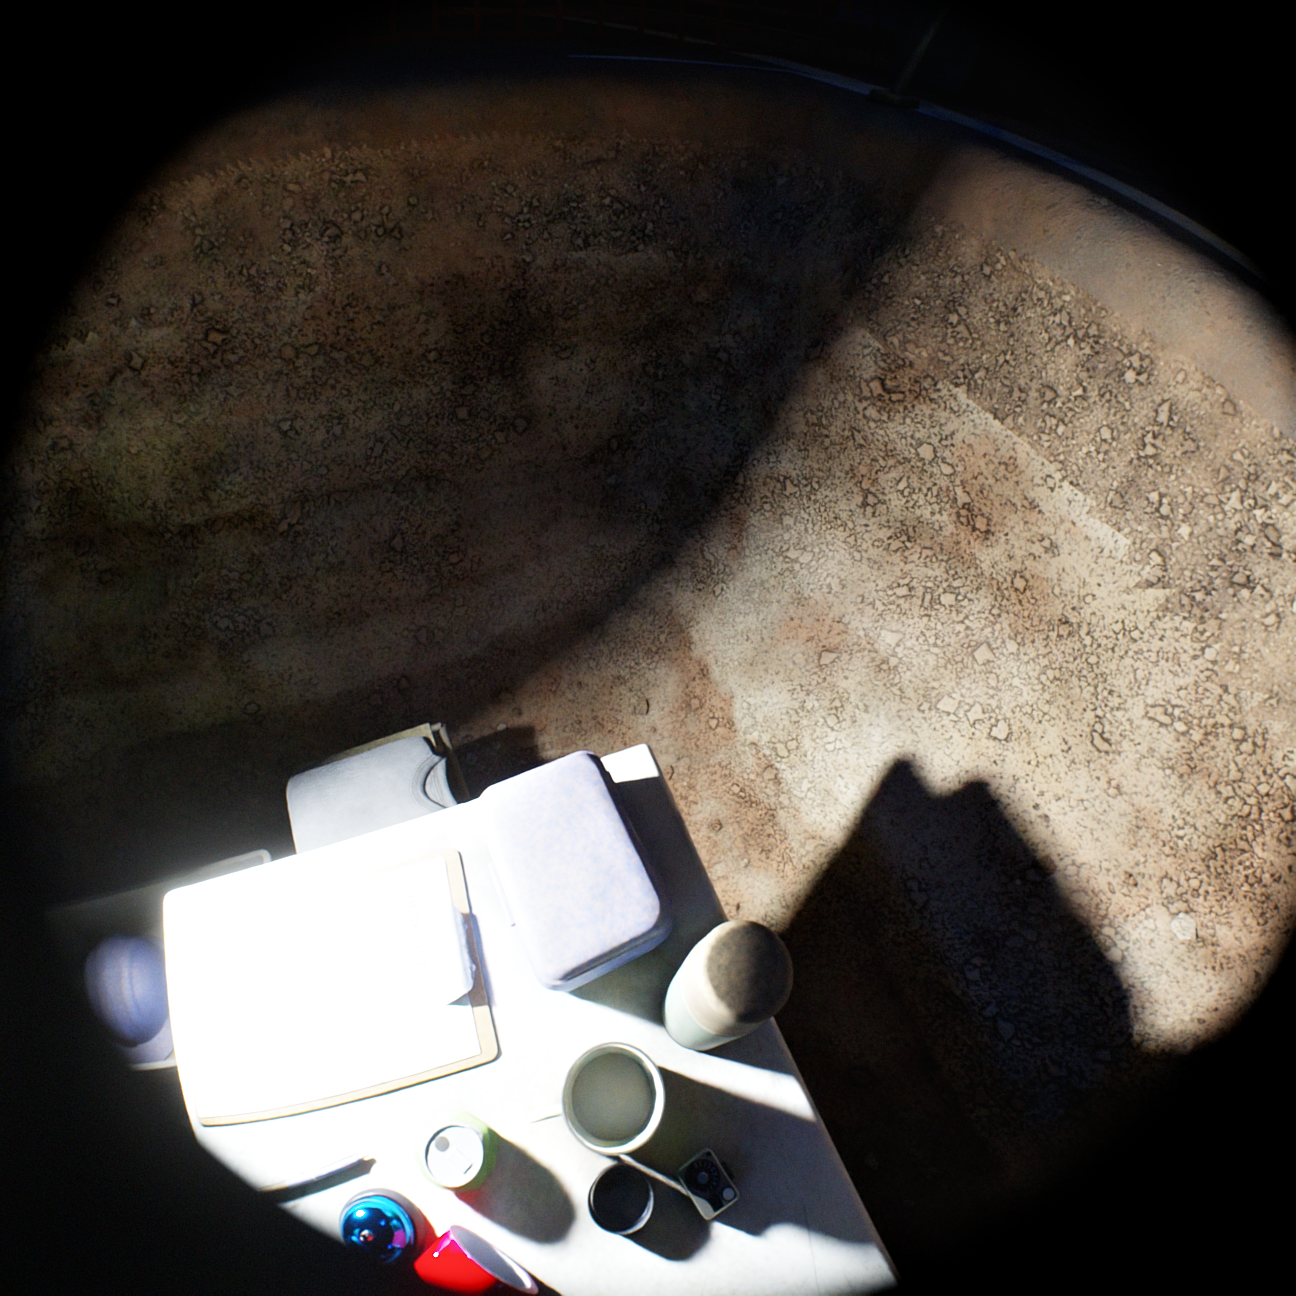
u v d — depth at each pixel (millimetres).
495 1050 561
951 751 1017
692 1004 426
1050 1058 808
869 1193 968
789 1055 586
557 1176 499
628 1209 487
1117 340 683
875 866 1101
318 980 579
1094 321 703
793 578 1288
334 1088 518
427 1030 564
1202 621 646
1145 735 727
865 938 1095
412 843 687
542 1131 523
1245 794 615
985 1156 859
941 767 1031
